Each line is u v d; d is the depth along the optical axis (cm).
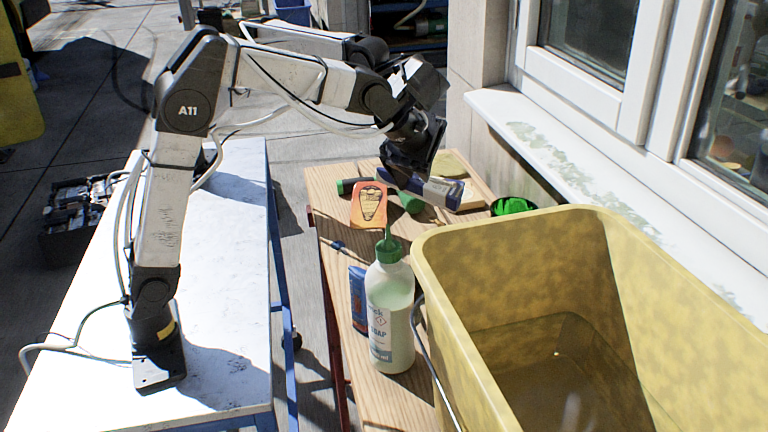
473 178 132.1
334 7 393.5
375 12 482.7
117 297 94.8
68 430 71.9
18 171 314.0
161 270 77.4
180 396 76.1
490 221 65.9
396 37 506.4
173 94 66.7
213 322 88.7
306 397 170.9
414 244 62.4
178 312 91.0
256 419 75.7
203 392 76.6
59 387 78.2
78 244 231.1
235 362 81.2
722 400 52.5
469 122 144.0
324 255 107.6
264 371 79.5
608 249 67.1
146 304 77.9
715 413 53.4
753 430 49.4
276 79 73.4
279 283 172.7
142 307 77.8
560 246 69.6
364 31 412.6
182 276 99.2
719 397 52.8
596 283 70.1
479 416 51.8
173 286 79.3
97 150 335.0
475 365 46.9
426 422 74.1
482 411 50.4
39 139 352.8
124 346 84.7
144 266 76.1
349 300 95.9
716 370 52.9
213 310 91.1
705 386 54.4
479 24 128.4
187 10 462.9
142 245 75.5
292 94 71.6
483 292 69.5
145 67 481.8
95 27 624.8
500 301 70.8
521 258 68.8
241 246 106.7
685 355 56.6
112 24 634.8
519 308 72.1
